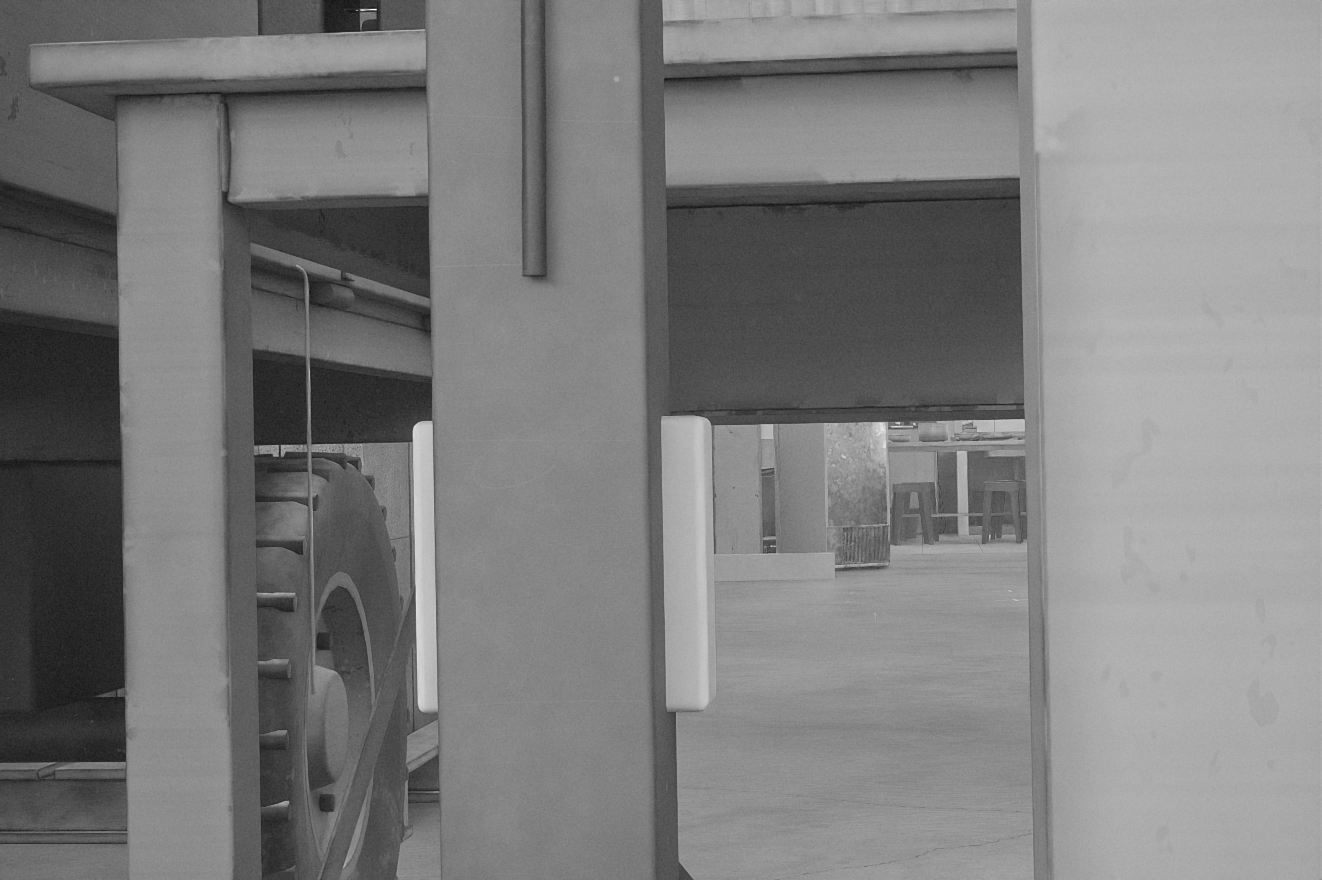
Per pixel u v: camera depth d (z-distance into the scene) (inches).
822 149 43.98
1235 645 13.83
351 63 43.46
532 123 26.74
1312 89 13.80
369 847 125.32
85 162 72.29
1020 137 15.66
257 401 142.45
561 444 26.94
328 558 117.17
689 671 28.01
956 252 66.15
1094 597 13.91
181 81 43.82
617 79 26.90
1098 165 13.92
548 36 26.98
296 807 109.01
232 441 45.27
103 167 73.88
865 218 66.40
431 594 28.32
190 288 44.95
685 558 28.02
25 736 120.68
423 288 68.04
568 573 26.93
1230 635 13.83
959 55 42.47
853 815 179.24
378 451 181.58
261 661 108.48
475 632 27.03
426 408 141.44
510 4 27.03
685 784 198.05
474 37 27.07
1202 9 13.87
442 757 27.08
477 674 27.03
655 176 27.99
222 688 44.85
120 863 163.66
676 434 28.04
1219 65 13.86
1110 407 13.91
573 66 26.95
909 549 680.83
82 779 172.69
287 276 100.13
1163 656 13.87
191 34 83.12
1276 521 13.81
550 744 26.94
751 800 188.08
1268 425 13.82
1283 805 13.80
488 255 27.04
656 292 27.85
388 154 44.79
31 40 68.08
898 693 270.30
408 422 141.54
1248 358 13.83
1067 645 13.92
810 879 152.45
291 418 142.24
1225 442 13.84
